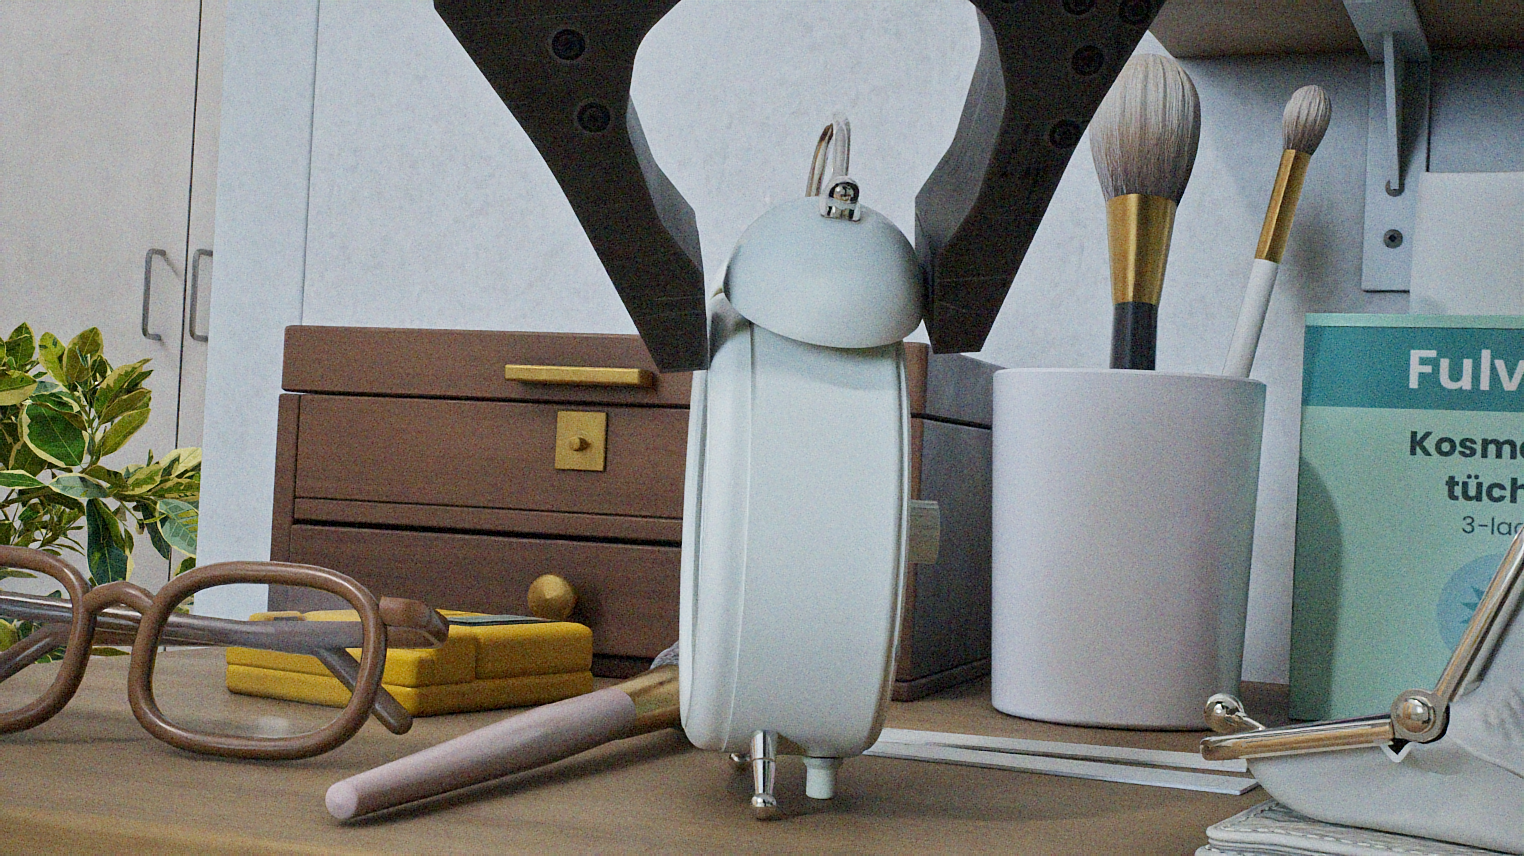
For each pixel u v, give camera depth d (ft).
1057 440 1.874
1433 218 2.140
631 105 1.257
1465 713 1.074
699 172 2.749
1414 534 1.971
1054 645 1.875
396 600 1.425
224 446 3.000
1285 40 2.407
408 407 2.176
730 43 2.740
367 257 2.922
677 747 1.597
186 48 10.508
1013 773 1.544
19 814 1.205
